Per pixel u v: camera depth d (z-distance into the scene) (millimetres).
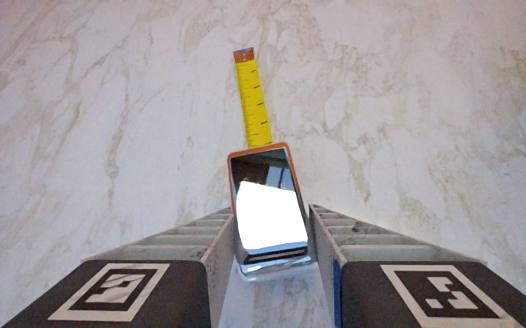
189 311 54
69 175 218
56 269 180
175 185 200
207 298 67
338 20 269
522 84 203
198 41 282
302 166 193
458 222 161
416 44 238
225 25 290
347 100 217
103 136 234
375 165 186
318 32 264
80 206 202
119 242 183
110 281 59
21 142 244
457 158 181
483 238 155
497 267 147
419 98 209
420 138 192
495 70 213
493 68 214
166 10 320
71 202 205
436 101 206
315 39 259
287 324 147
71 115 252
